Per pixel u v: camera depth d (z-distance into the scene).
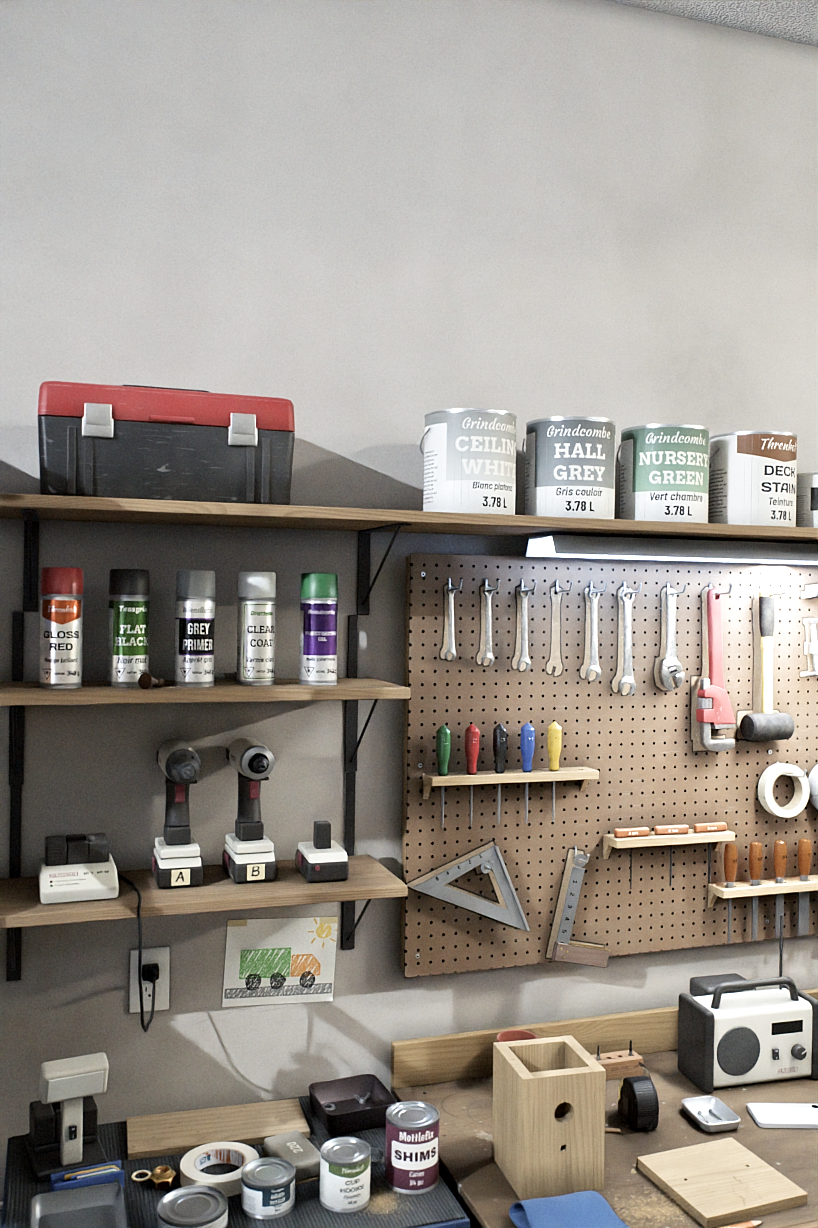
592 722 2.171
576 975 2.217
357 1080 1.977
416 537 2.094
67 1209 1.596
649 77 2.250
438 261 2.103
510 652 2.111
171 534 1.944
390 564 2.078
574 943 2.142
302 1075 2.032
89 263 1.893
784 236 2.362
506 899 2.083
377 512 1.770
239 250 1.978
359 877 1.897
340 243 2.039
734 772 2.281
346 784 2.050
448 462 1.905
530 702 2.126
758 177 2.339
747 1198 1.658
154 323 1.930
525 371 2.165
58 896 1.706
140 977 1.696
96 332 1.898
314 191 2.022
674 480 2.027
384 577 2.074
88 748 1.901
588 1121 1.698
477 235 2.129
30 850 1.872
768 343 2.352
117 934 1.920
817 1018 2.103
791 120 2.365
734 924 2.285
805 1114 1.948
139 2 1.916
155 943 1.942
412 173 2.084
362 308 2.054
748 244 2.333
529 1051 1.801
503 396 2.151
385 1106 1.863
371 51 2.055
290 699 1.778
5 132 1.846
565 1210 1.606
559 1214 1.601
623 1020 2.200
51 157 1.871
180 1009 1.958
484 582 2.092
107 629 1.909
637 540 2.023
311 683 1.869
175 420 1.689
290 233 2.008
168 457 1.694
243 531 1.985
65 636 1.732
